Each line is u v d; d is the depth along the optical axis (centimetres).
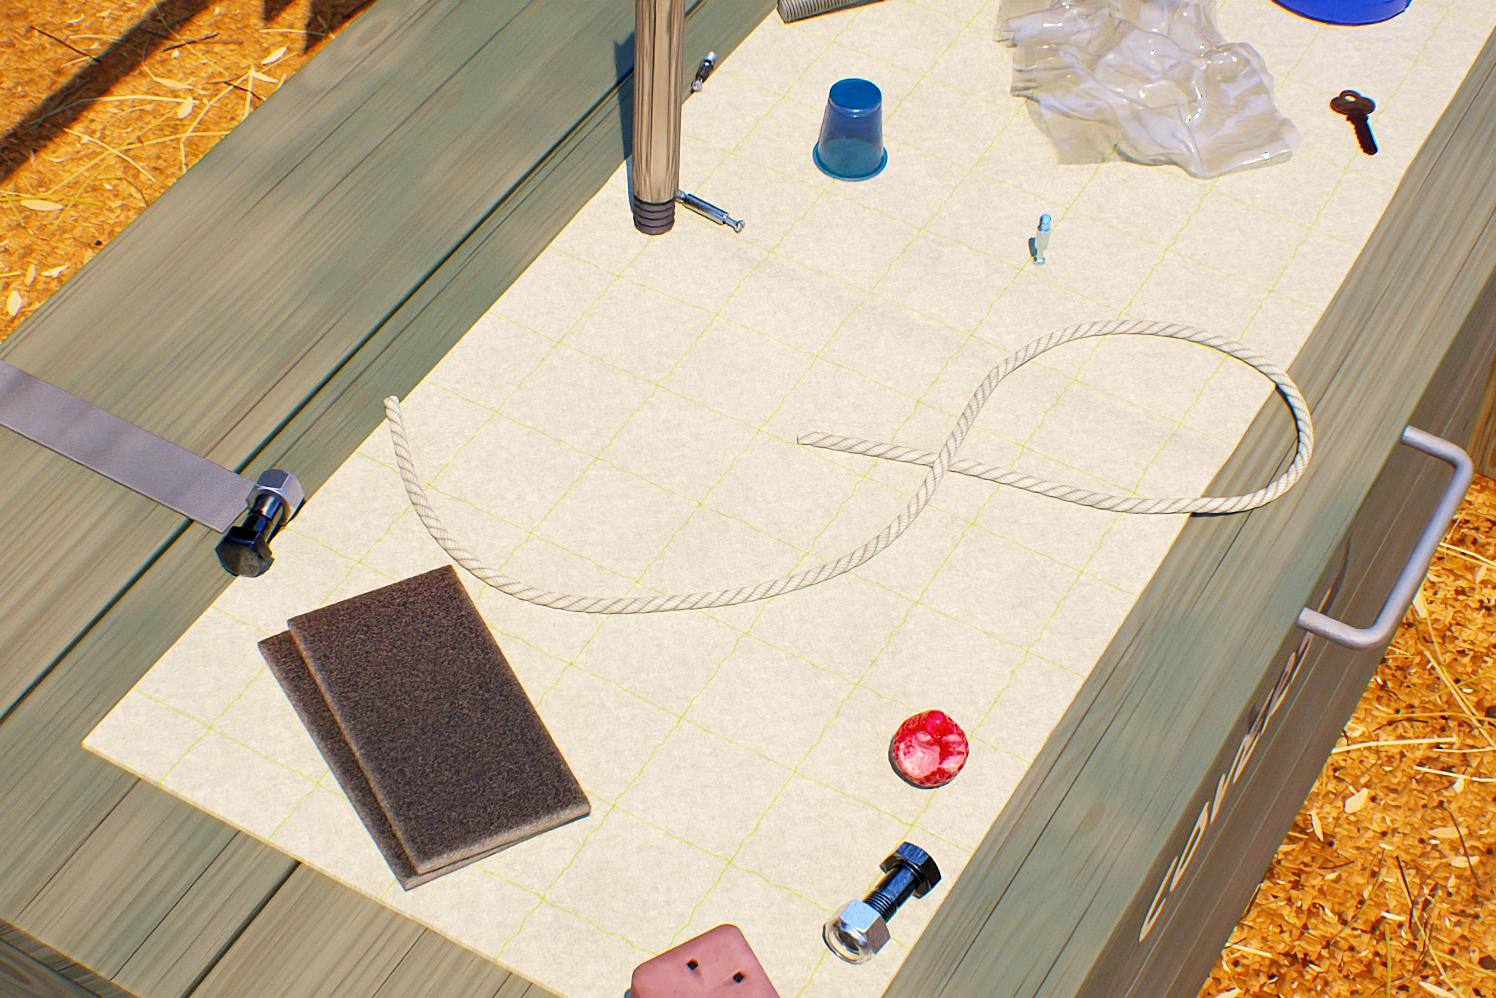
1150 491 135.9
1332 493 137.3
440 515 133.1
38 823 120.3
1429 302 147.1
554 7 160.3
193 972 115.6
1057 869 121.4
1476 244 150.4
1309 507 136.6
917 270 145.7
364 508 133.1
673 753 124.2
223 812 120.8
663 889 119.3
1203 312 145.1
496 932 117.4
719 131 152.9
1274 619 131.6
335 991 115.4
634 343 141.5
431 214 147.9
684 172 150.3
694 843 121.0
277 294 143.3
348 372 139.7
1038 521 134.6
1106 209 150.2
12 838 119.6
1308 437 138.9
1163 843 122.7
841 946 117.1
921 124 154.2
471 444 136.3
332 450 136.1
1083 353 142.3
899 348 141.6
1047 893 120.5
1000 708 126.8
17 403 136.9
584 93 155.2
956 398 139.6
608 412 138.2
